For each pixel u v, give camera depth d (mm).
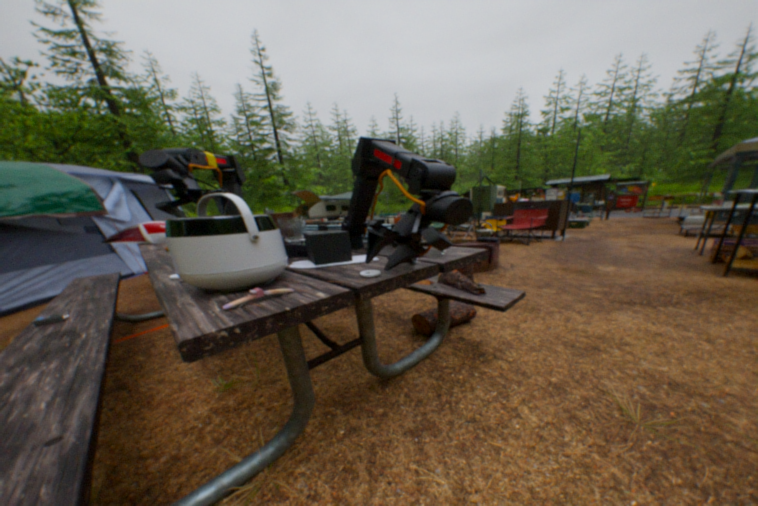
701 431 767
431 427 827
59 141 11535
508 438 775
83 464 394
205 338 282
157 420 910
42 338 844
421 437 792
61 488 358
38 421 484
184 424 887
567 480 650
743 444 721
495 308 954
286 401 973
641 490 620
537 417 845
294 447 779
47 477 375
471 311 1509
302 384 739
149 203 4896
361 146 576
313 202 11452
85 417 489
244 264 405
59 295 1358
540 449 735
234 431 848
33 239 2476
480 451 738
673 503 590
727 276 2192
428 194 443
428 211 444
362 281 463
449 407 906
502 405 903
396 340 1389
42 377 625
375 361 945
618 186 13501
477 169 38734
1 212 2113
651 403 880
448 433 802
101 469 738
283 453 761
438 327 1292
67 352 742
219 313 341
